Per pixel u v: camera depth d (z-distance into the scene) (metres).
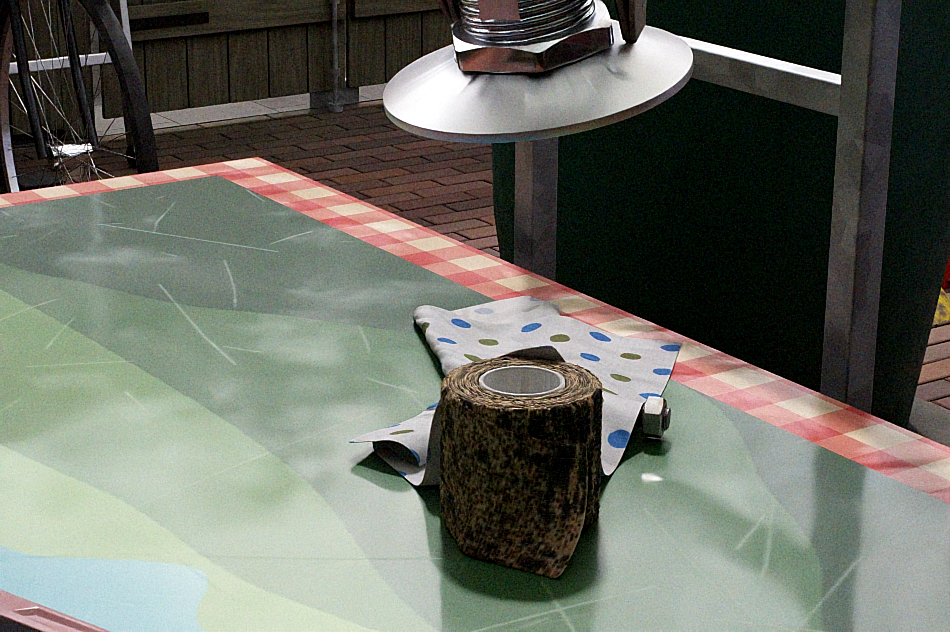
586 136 2.126
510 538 1.023
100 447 1.166
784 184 2.078
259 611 0.971
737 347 2.148
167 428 1.195
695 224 2.099
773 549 1.042
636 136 2.093
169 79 5.389
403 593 0.990
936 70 2.134
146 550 1.035
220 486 1.114
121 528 1.060
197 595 0.986
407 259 1.528
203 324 1.377
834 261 1.308
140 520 1.070
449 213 4.661
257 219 1.628
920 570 1.020
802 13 2.035
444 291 1.451
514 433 1.019
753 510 1.089
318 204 1.675
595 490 1.060
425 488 1.113
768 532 1.062
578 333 1.339
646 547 1.043
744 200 2.083
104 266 1.502
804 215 2.094
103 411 1.220
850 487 1.120
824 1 2.036
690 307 2.136
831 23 2.044
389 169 5.042
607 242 2.146
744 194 2.080
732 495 1.108
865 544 1.049
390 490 1.110
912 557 1.034
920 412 2.465
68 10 3.719
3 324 1.373
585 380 1.057
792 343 2.152
